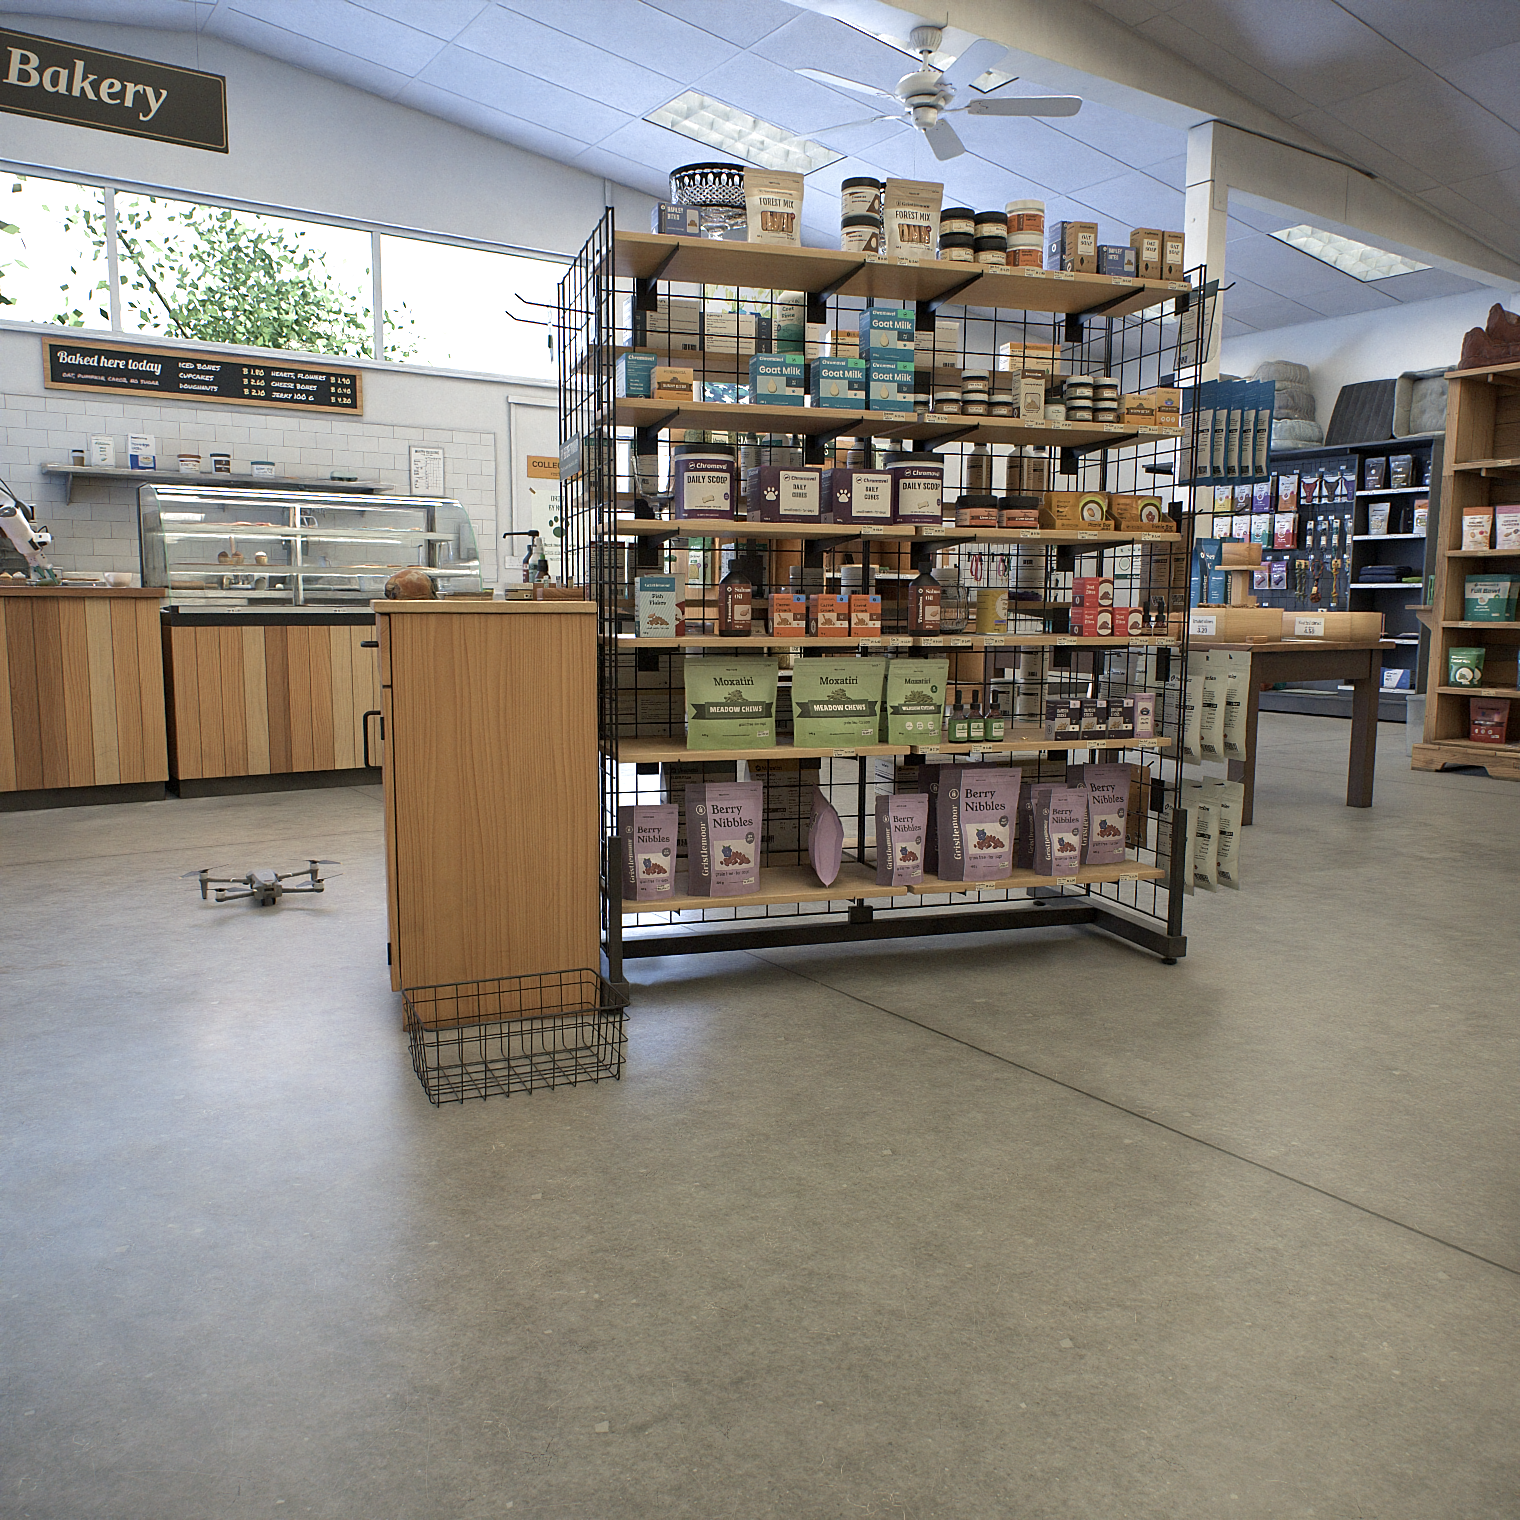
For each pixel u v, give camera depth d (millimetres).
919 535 2816
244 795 5648
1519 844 4687
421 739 2523
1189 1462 1305
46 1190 1885
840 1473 1285
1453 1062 2450
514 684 2563
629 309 2939
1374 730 5481
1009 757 3458
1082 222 2844
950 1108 2212
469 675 2535
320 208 8021
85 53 4632
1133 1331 1539
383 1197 1870
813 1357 1482
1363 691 5454
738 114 7834
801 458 3254
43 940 3252
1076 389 2891
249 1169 1959
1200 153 6926
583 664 2599
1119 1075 2372
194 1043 2509
